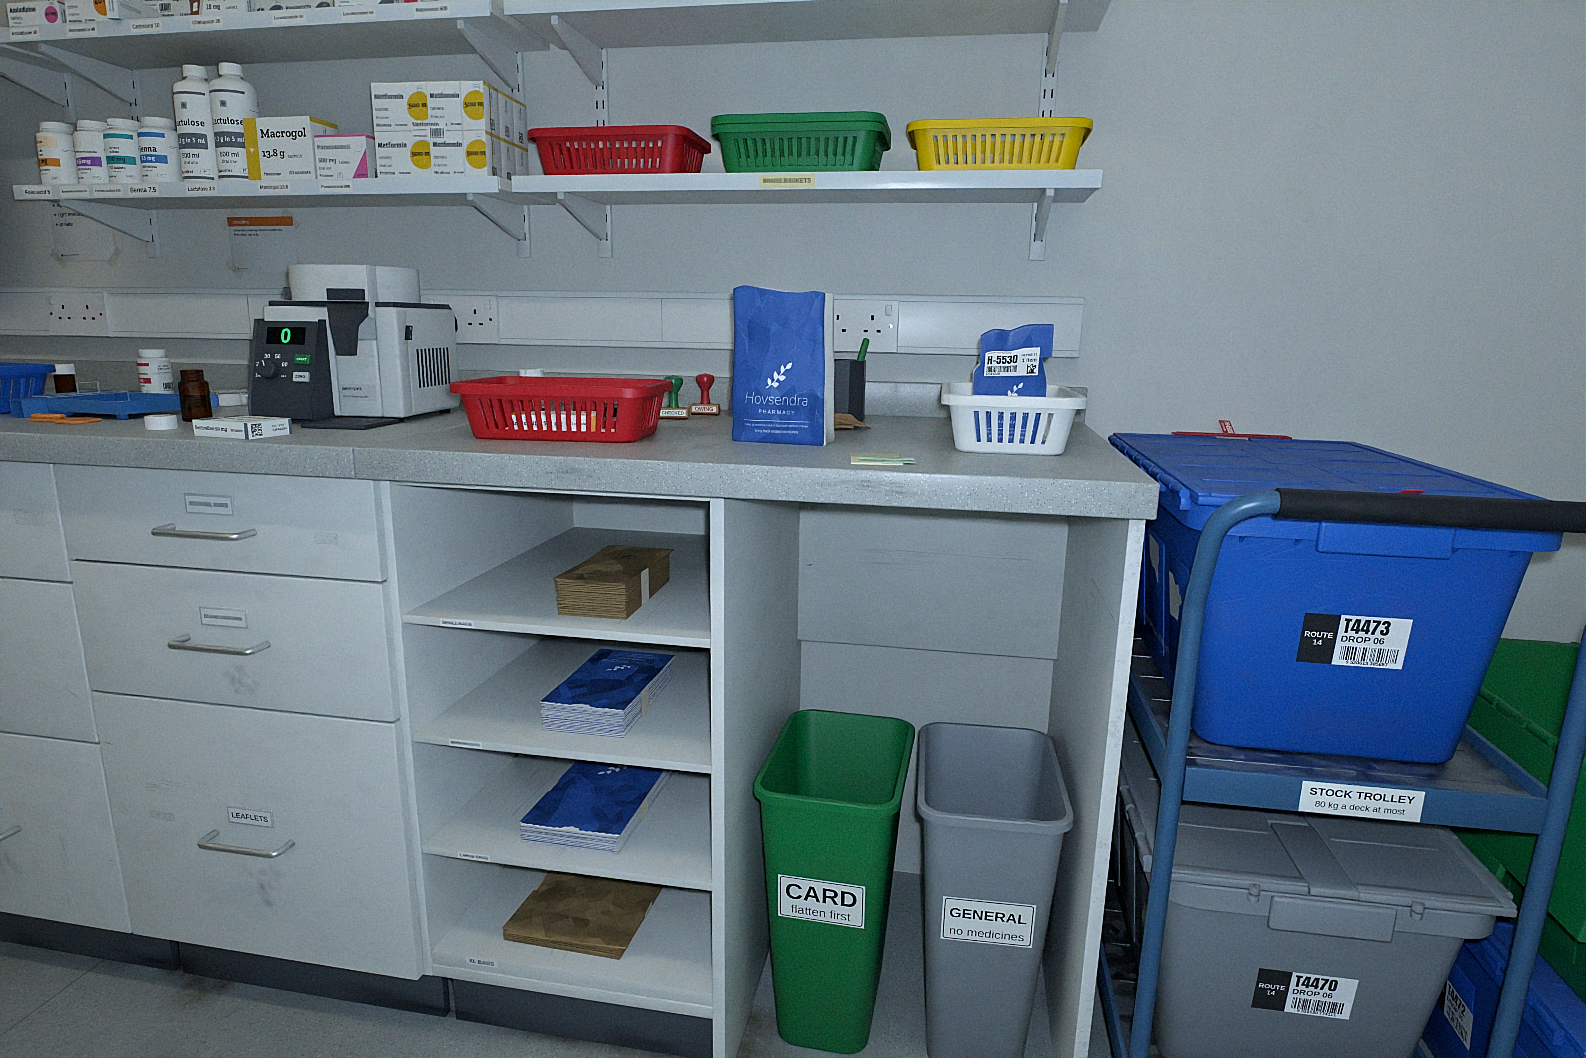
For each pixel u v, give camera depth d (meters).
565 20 1.427
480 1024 1.409
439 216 1.705
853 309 1.554
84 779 1.358
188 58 1.659
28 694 1.342
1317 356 1.490
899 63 1.507
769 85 1.550
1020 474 0.996
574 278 1.684
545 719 1.278
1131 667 1.313
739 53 1.548
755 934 1.454
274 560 1.212
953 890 1.247
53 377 1.911
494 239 1.696
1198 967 1.082
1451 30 1.359
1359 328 1.469
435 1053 1.351
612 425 1.323
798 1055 1.362
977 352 1.542
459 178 1.454
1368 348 1.473
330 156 1.504
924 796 1.257
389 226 1.727
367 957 1.333
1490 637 0.969
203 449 1.153
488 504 1.434
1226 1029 1.103
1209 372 1.525
